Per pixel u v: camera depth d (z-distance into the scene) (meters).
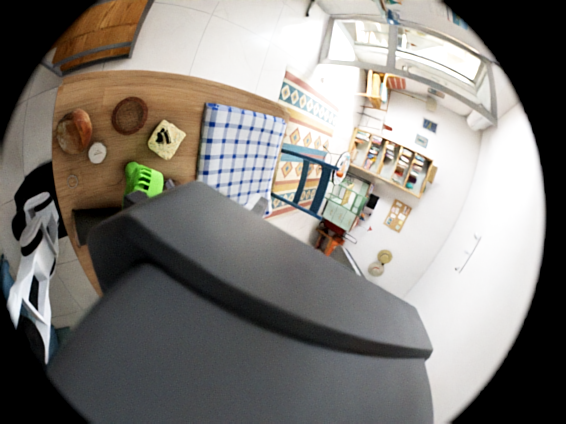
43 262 0.182
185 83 0.320
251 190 0.687
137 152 0.330
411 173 2.604
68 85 0.092
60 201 0.199
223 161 0.526
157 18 0.360
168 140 0.335
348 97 2.282
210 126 0.427
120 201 0.347
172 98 0.322
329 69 1.637
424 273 2.620
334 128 2.414
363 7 0.611
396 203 2.957
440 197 2.247
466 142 1.527
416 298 2.320
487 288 0.548
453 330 0.769
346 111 2.447
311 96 1.697
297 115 1.713
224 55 0.857
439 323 1.128
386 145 2.632
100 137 0.236
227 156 0.527
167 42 0.546
